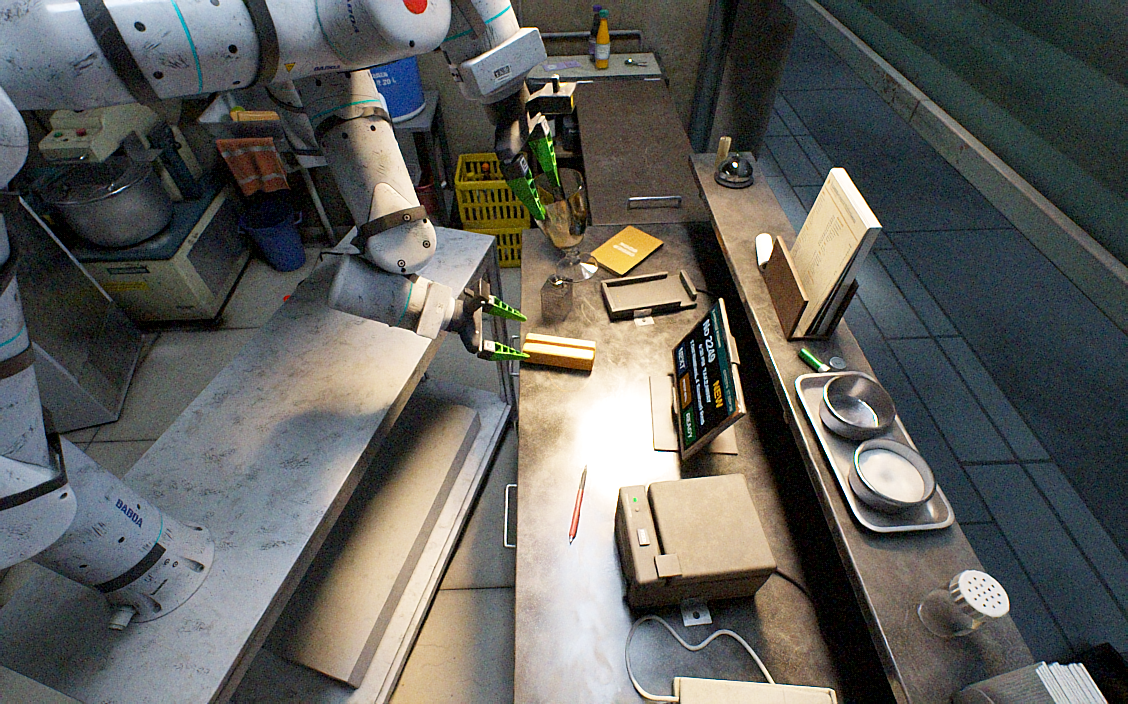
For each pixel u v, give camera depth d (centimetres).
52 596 83.6
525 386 105.5
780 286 87.7
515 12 210.3
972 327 236.6
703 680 65.9
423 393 200.7
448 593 166.4
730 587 73.3
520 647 74.6
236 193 261.8
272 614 83.9
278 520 91.1
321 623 138.6
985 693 49.6
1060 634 154.7
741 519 73.4
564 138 223.5
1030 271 260.6
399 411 111.3
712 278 125.7
